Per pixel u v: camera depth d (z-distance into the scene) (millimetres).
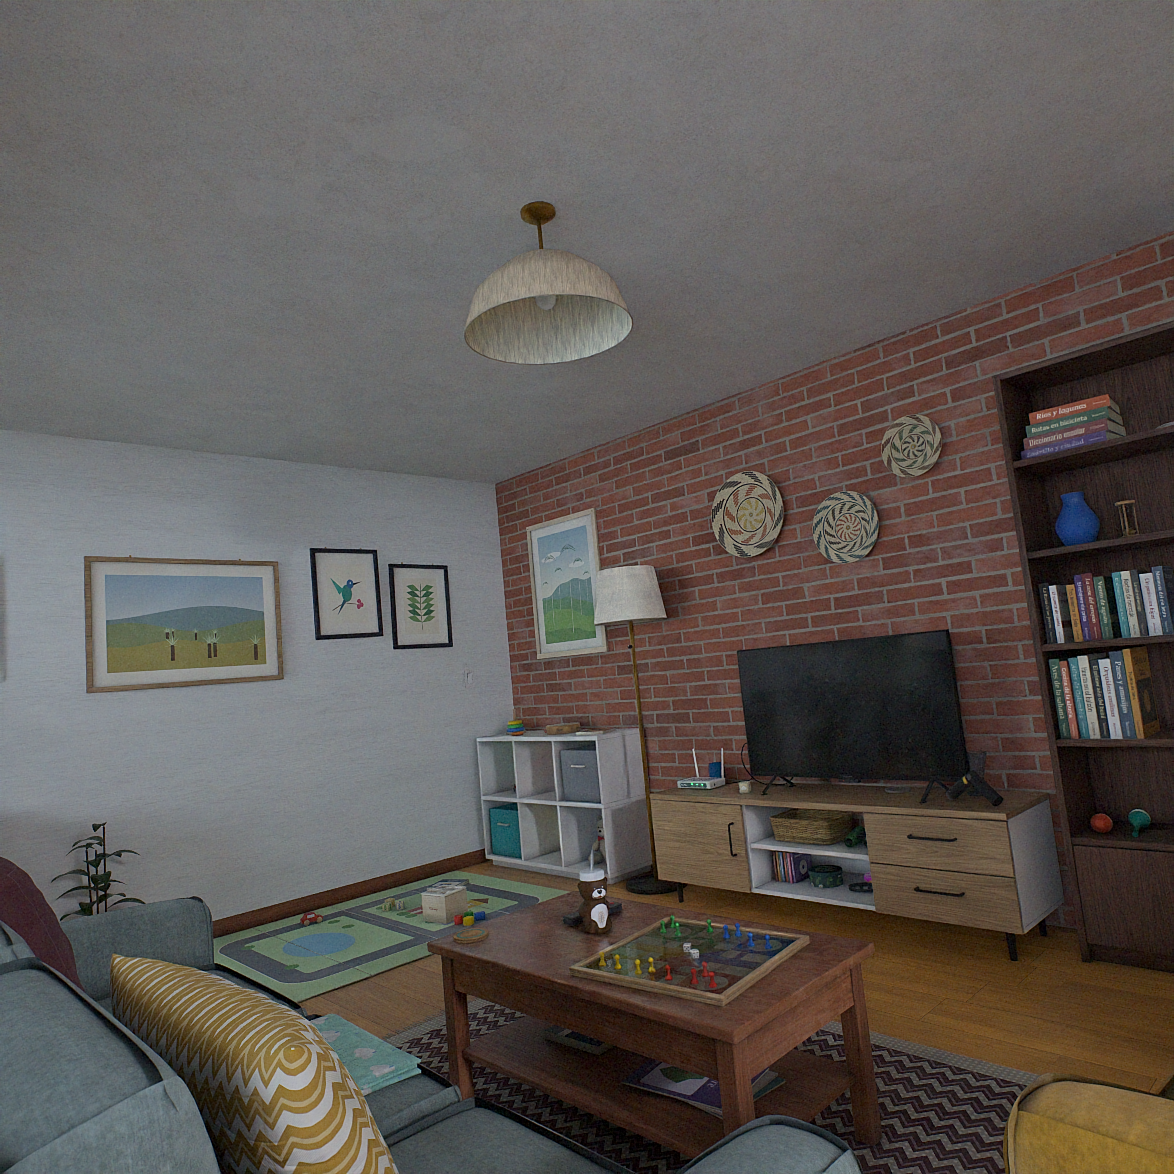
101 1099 592
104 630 3823
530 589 5282
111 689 3797
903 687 3214
